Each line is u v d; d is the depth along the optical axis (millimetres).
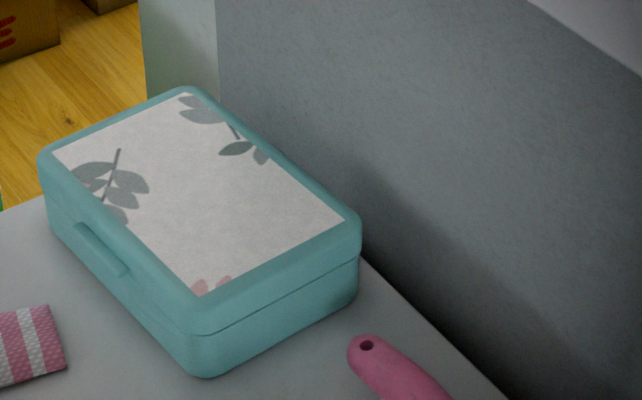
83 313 953
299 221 912
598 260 780
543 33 749
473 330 927
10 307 961
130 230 914
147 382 903
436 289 951
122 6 2821
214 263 886
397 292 954
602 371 816
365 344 875
